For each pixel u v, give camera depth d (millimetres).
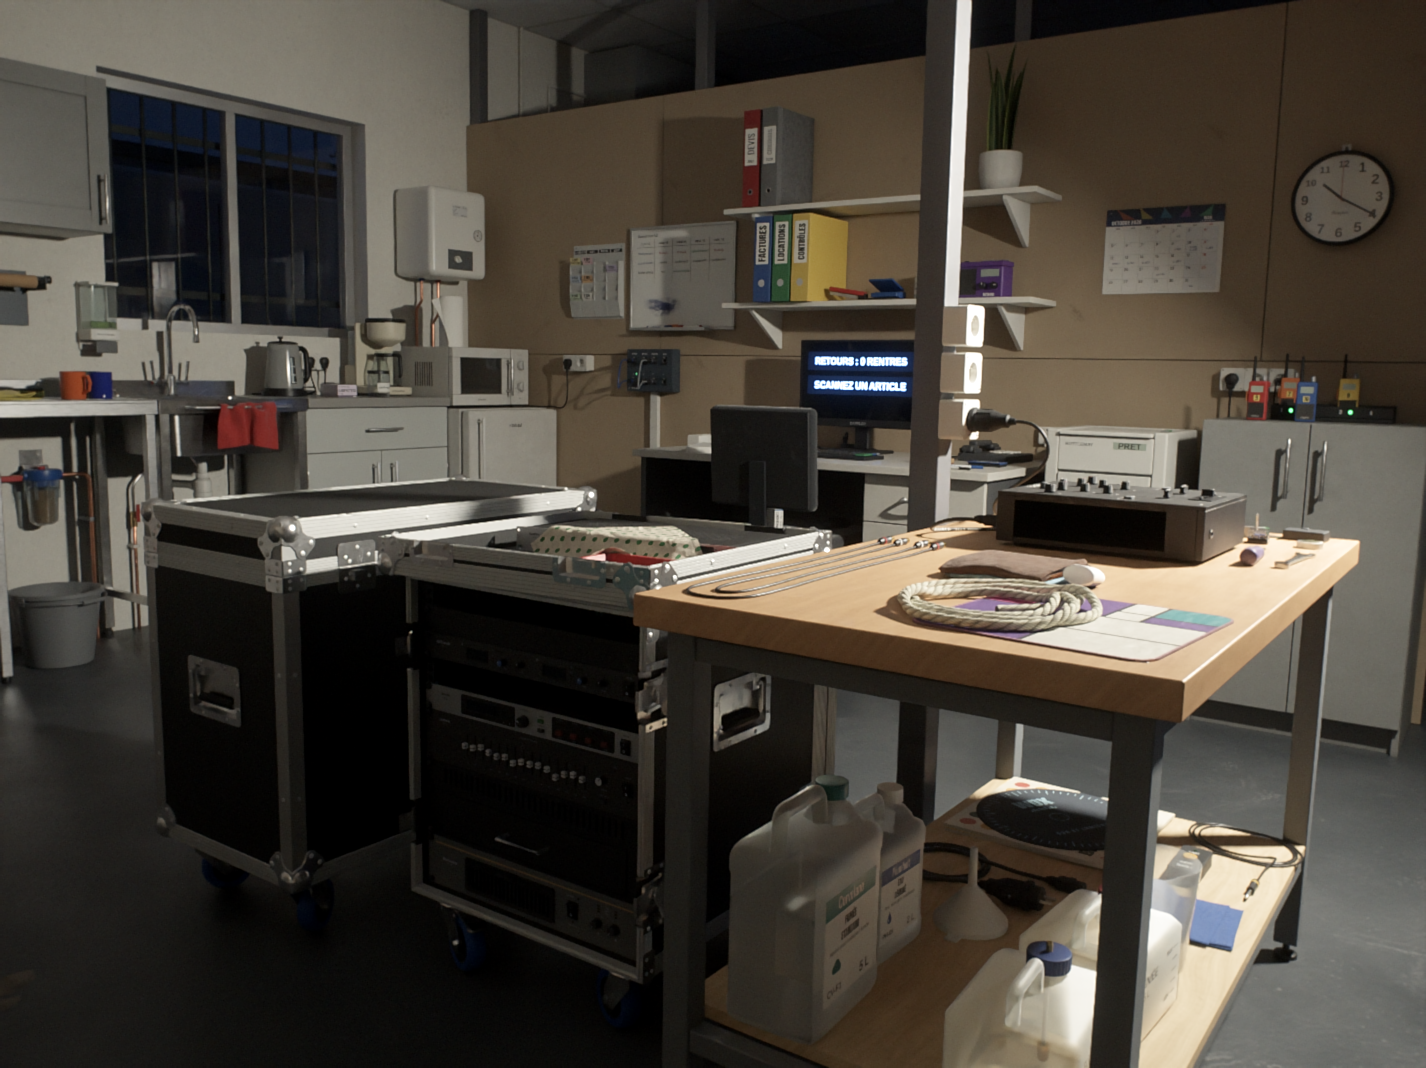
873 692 1272
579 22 5788
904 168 4371
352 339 5254
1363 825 2740
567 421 5477
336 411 4654
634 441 5254
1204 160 3764
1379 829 2716
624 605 1634
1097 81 3934
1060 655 1136
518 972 2002
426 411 5028
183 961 2012
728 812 1876
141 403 3983
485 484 2641
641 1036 1815
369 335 5060
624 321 5220
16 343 4100
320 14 4964
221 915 2184
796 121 4458
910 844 1638
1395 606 3194
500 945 2094
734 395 4916
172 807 2209
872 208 4314
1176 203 3827
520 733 1860
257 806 2040
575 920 1830
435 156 5539
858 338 4552
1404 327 3486
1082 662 1109
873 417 4318
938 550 1811
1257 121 3663
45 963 1993
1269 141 3649
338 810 2065
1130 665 1101
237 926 2143
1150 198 3872
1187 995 1543
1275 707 3398
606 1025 1844
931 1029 1453
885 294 4262
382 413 4839
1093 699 1096
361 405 4724
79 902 2222
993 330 4232
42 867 2372
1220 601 1432
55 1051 1738
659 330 5041
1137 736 1105
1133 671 1078
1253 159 3680
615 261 5184
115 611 4482
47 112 3838
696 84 4897
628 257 5172
